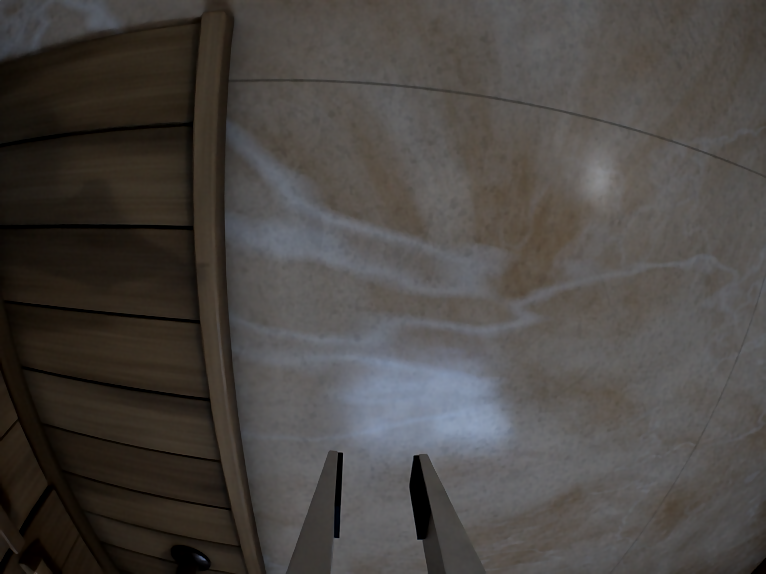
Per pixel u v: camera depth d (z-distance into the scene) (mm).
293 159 351
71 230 350
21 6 261
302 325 408
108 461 465
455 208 371
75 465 472
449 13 306
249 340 413
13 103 294
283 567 566
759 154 346
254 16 301
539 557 584
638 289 406
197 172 322
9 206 335
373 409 447
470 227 377
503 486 504
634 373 447
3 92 287
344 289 396
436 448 472
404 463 479
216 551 536
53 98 299
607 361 438
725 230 382
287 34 309
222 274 371
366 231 376
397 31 312
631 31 305
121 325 391
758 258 396
